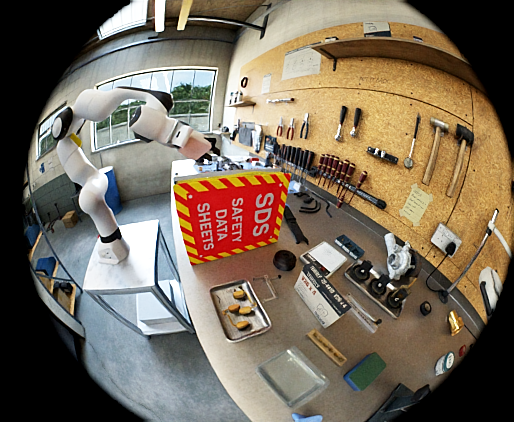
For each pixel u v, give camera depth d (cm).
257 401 12.0
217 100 223.7
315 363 20.6
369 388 10.8
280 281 41.3
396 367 13.1
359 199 73.1
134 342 51.4
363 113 58.9
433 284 35.3
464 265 22.2
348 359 20.3
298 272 44.8
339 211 83.5
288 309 33.6
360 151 66.9
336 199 87.9
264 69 114.4
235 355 21.6
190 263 40.0
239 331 26.9
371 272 44.7
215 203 35.4
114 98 21.6
